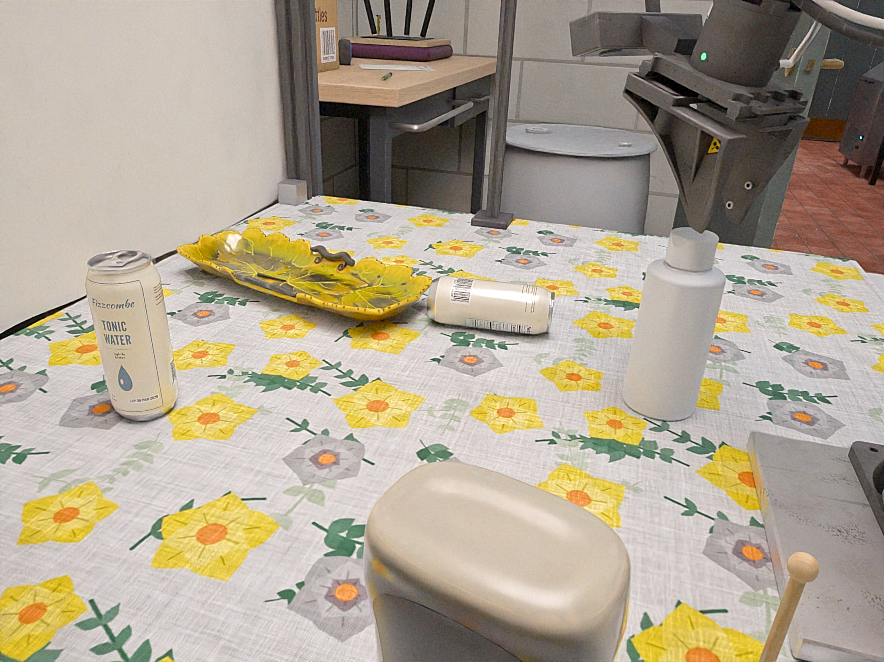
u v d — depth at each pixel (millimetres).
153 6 791
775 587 406
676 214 2521
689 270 523
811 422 576
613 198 1814
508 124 2568
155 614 370
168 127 850
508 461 509
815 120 6616
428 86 1613
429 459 507
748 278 894
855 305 823
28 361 617
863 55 6282
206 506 451
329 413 559
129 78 780
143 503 451
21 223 669
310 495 465
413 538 181
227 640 357
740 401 603
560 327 731
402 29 2528
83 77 710
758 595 400
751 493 486
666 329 533
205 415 549
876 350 710
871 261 3300
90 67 718
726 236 2003
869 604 376
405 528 185
